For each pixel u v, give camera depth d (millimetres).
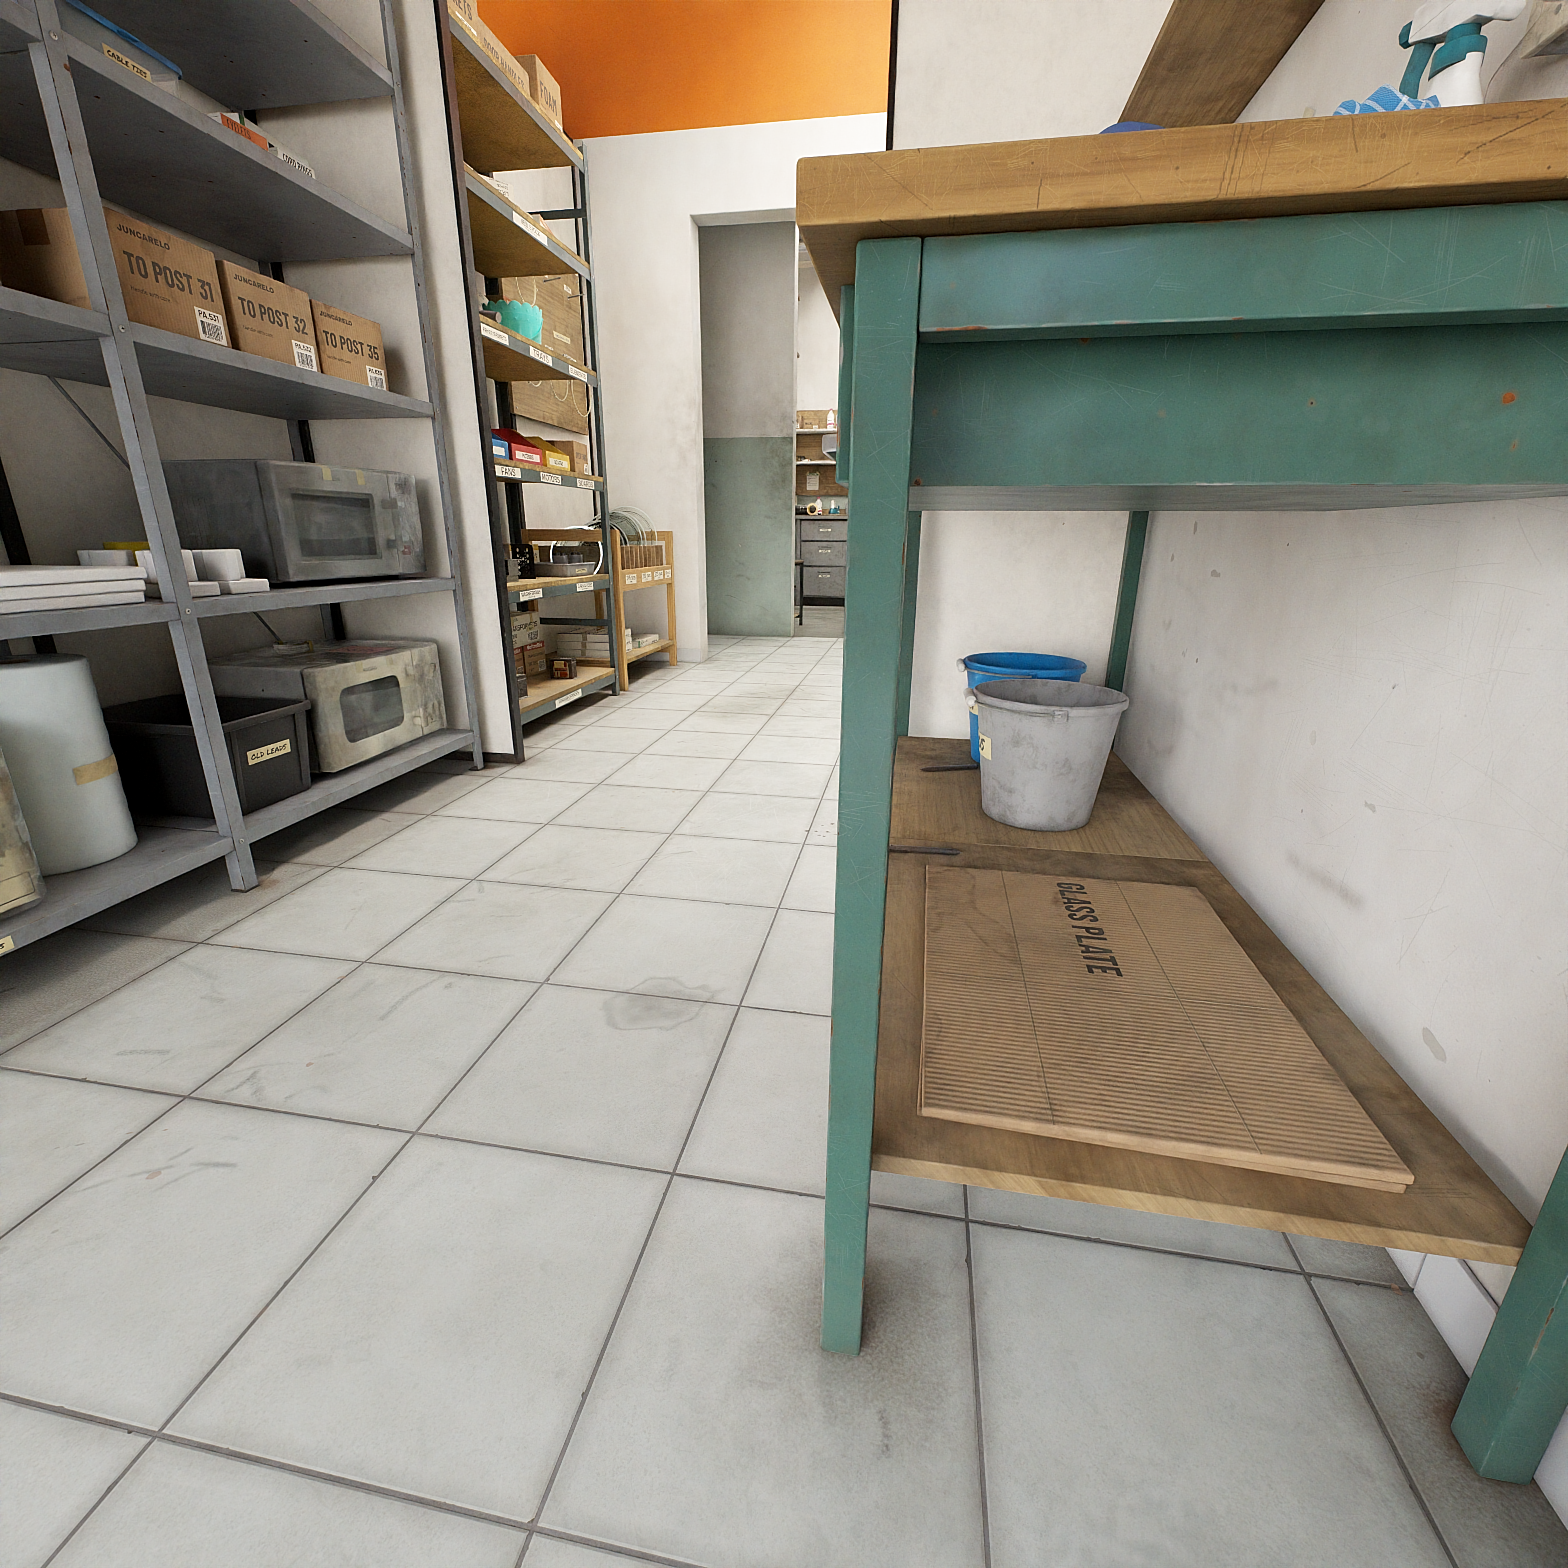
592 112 3486
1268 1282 719
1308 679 985
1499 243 355
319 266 1983
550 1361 646
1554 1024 585
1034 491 537
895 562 445
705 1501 553
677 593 4103
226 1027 1078
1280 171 344
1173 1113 648
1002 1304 697
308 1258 736
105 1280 713
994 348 463
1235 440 455
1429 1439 595
